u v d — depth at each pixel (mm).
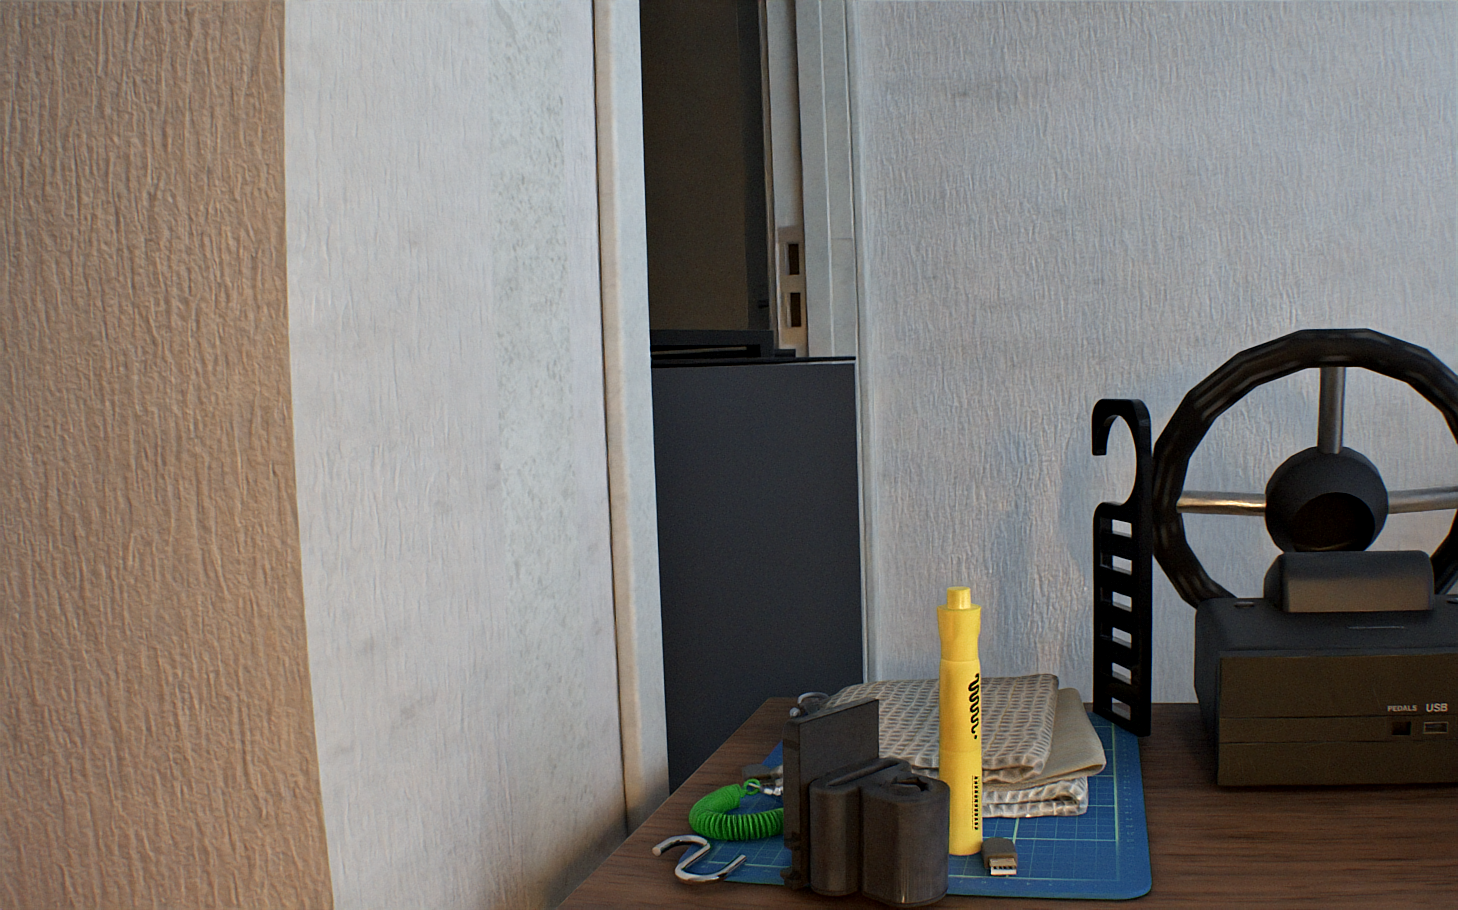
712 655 1325
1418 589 722
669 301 2769
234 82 465
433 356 574
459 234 598
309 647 474
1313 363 799
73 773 514
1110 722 784
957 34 1569
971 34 1565
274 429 469
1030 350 1575
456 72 593
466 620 600
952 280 1595
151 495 489
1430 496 825
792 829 551
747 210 2708
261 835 486
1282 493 834
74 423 498
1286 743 634
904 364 1619
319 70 481
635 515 784
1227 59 1482
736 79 2694
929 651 1637
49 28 490
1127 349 1543
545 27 694
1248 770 640
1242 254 1496
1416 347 786
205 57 468
